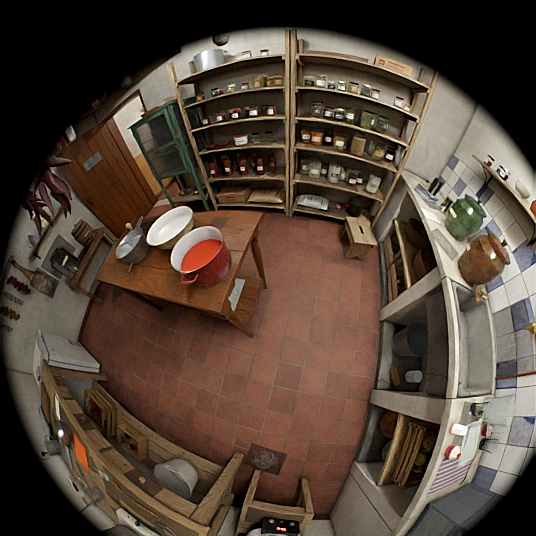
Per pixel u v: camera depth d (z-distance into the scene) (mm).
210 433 1065
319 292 1459
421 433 562
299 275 1515
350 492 739
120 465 316
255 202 1702
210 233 582
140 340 1313
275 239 1663
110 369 1187
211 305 588
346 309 1406
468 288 557
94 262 1375
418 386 1100
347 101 563
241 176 1341
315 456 1008
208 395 1175
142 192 1694
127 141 866
